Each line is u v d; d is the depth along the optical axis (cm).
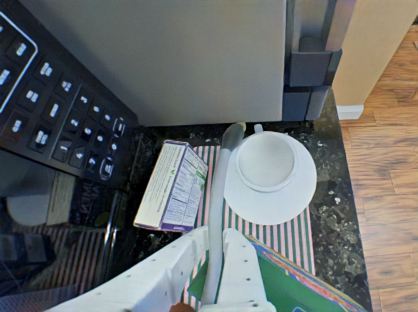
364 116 135.9
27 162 11.6
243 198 24.3
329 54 18.0
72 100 14.9
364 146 126.7
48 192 12.9
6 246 10.0
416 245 102.8
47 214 12.7
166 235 23.9
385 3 67.4
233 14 14.3
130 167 21.9
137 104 23.0
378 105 139.8
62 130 14.0
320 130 29.9
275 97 23.3
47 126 12.9
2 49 10.0
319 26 17.7
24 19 11.2
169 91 21.4
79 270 14.7
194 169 22.7
